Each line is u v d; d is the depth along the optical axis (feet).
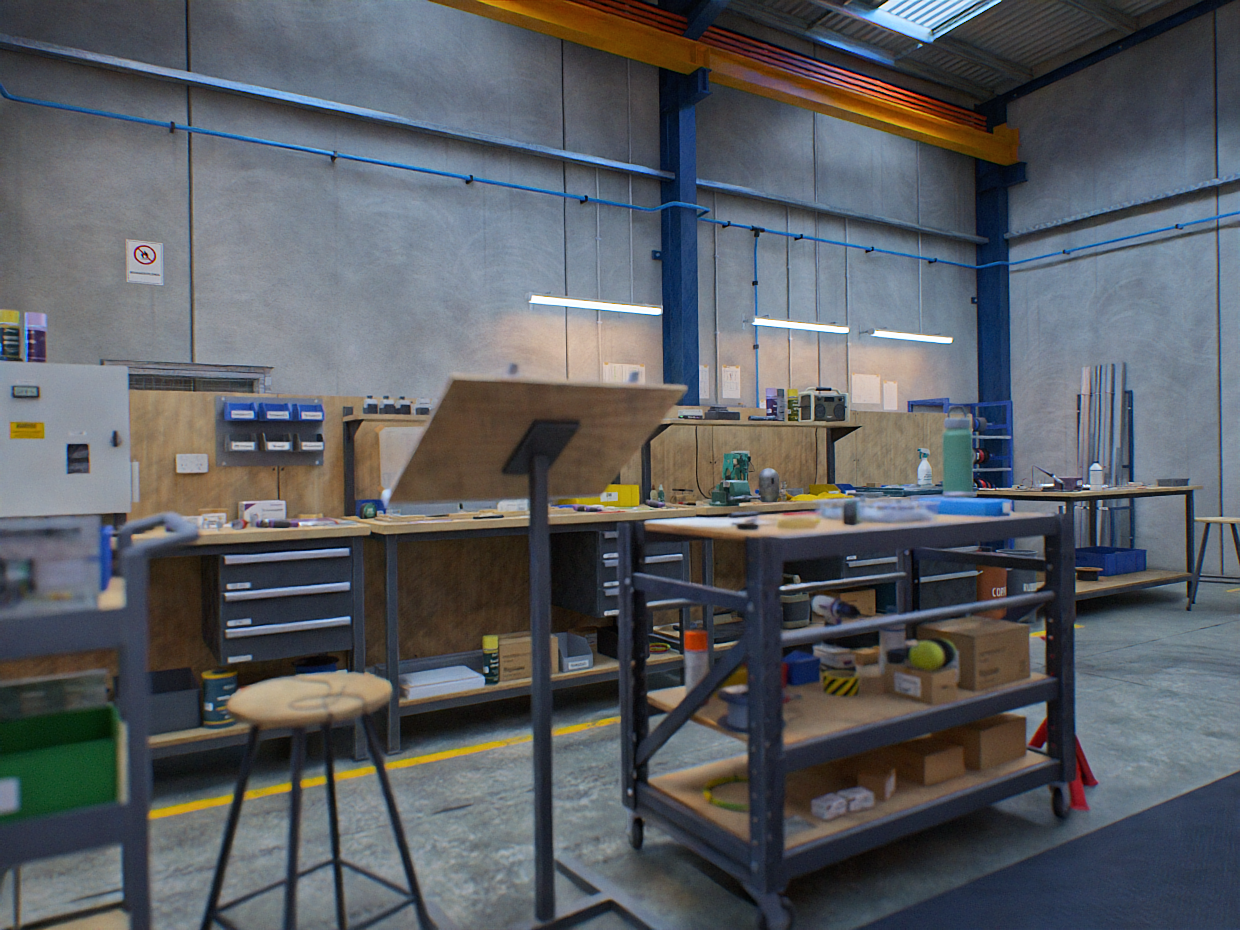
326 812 9.006
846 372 28.256
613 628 13.633
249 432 11.913
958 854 7.841
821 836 6.791
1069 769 8.417
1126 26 27.020
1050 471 30.164
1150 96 27.148
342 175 19.545
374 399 12.110
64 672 10.765
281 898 7.221
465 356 21.113
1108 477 27.688
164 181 17.617
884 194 29.301
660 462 15.674
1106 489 19.506
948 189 31.138
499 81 21.648
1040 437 30.467
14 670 10.491
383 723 12.095
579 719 12.148
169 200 17.663
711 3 22.319
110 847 8.246
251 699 5.563
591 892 7.192
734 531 6.898
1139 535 27.615
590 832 8.423
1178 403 26.567
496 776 9.974
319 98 19.283
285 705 5.411
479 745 11.079
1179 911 6.744
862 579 9.604
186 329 17.816
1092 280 28.804
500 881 7.460
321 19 19.317
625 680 7.961
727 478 15.034
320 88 19.296
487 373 21.423
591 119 23.087
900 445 19.185
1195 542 26.208
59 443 9.824
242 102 18.422
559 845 8.147
